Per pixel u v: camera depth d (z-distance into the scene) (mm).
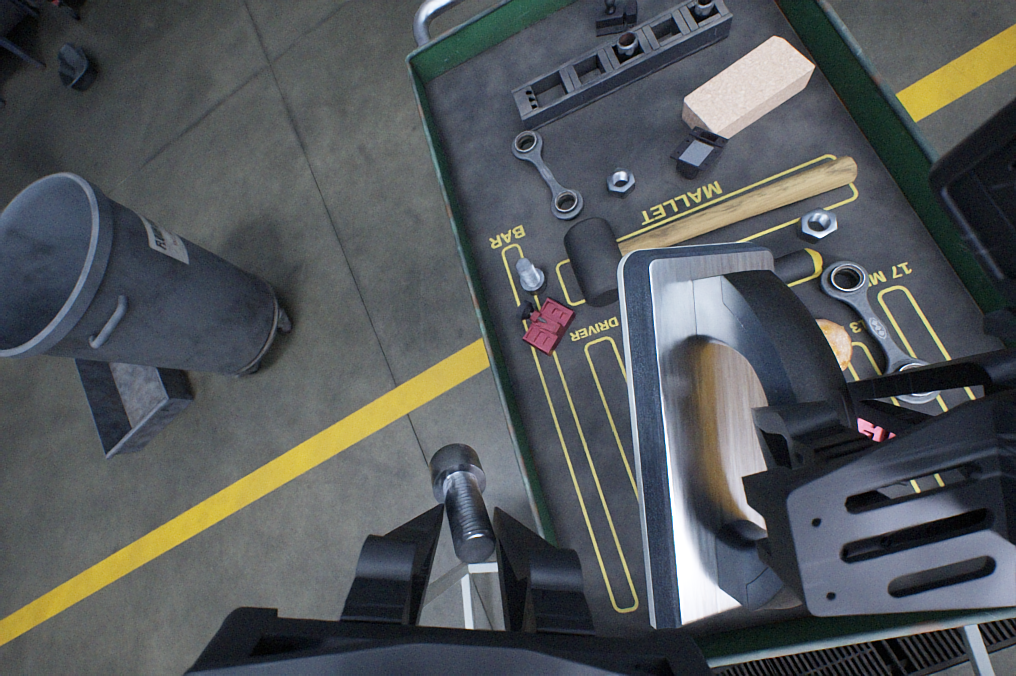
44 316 1305
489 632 135
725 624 420
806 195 459
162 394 1896
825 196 471
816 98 495
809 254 439
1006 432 121
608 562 463
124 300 1105
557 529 486
